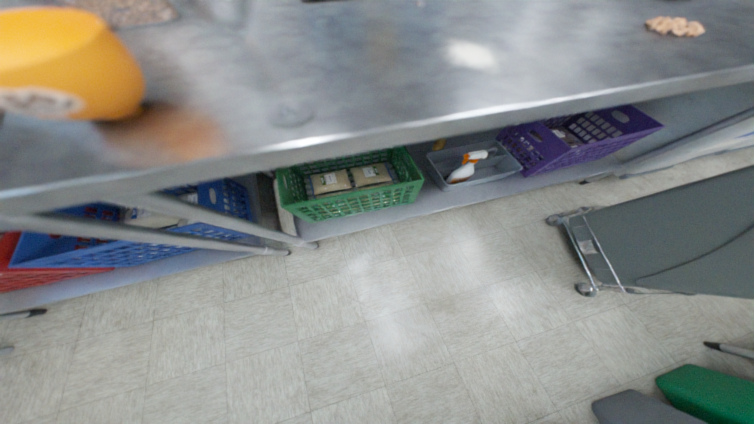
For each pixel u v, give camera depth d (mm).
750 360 818
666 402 754
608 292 935
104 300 896
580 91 254
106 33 173
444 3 382
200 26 327
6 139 204
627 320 881
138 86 204
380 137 230
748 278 489
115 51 177
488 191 921
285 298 908
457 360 808
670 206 624
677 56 298
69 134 209
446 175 947
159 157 195
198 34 314
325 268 973
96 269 688
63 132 210
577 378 785
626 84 262
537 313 891
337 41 308
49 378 767
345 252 1011
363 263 986
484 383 774
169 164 192
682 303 916
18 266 509
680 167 1298
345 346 826
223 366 790
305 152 222
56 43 205
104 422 712
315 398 749
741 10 382
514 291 933
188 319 865
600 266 833
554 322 875
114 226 343
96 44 164
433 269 976
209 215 375
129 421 714
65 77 157
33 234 558
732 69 285
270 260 988
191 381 768
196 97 240
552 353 822
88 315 868
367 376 781
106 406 732
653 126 803
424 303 905
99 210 723
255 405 738
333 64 277
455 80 262
